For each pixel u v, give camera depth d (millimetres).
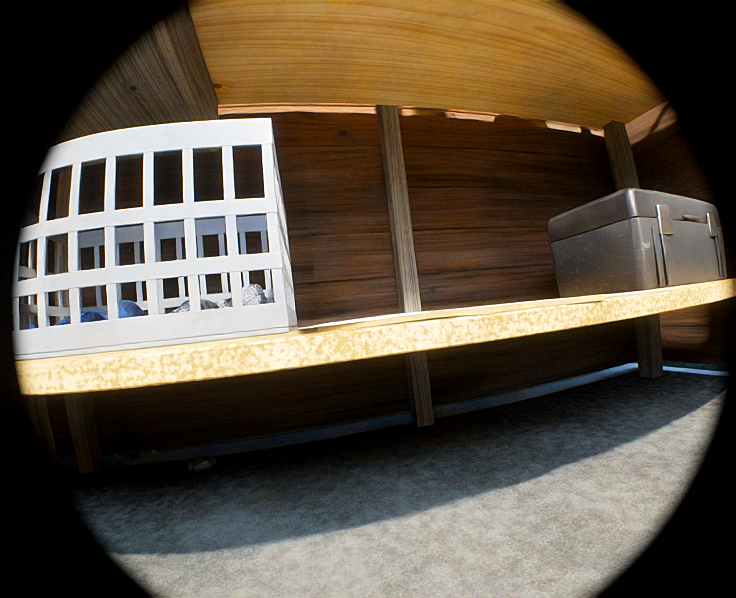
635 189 481
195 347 178
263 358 173
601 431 587
